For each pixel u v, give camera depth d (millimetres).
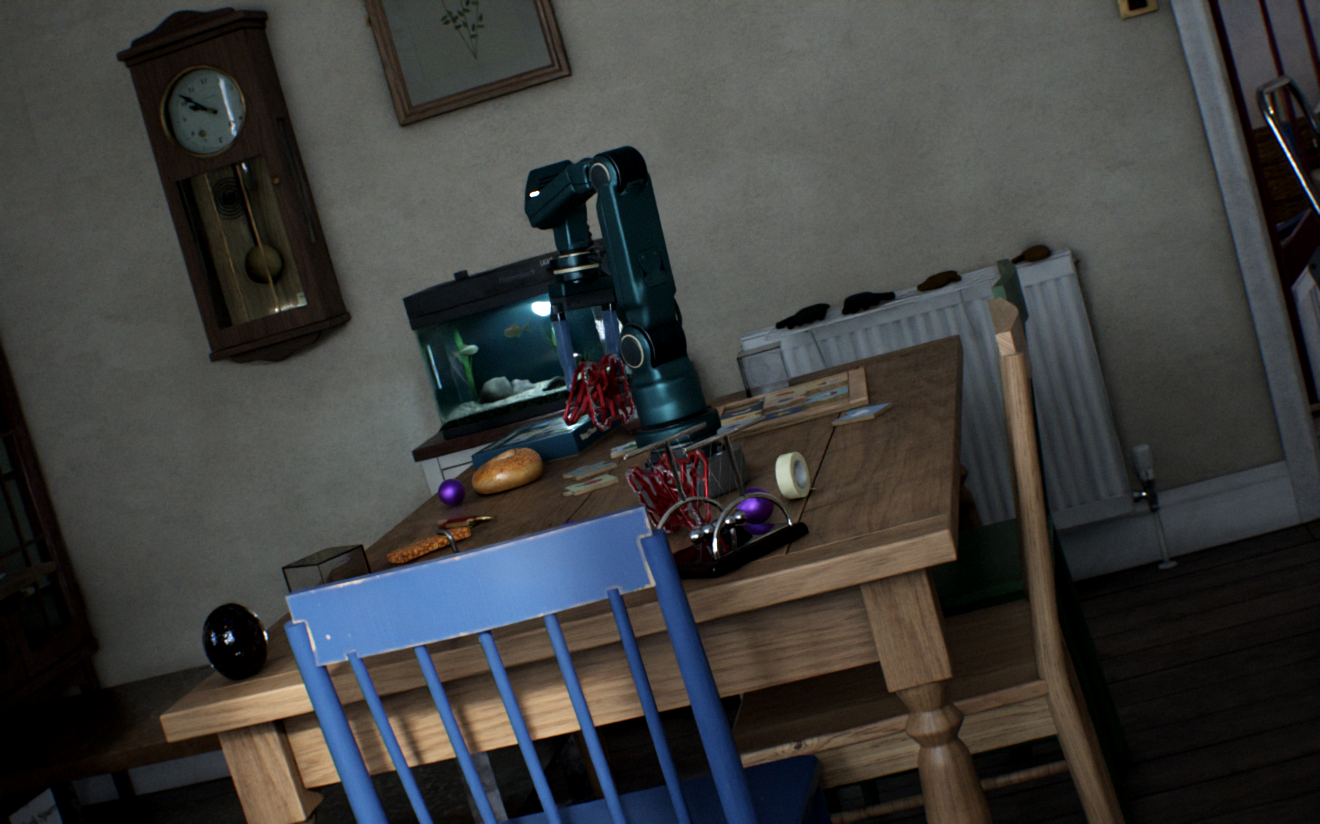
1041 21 4336
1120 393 4443
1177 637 3873
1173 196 4353
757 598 2045
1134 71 4321
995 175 4409
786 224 4501
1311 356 5513
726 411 3289
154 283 4764
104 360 4818
